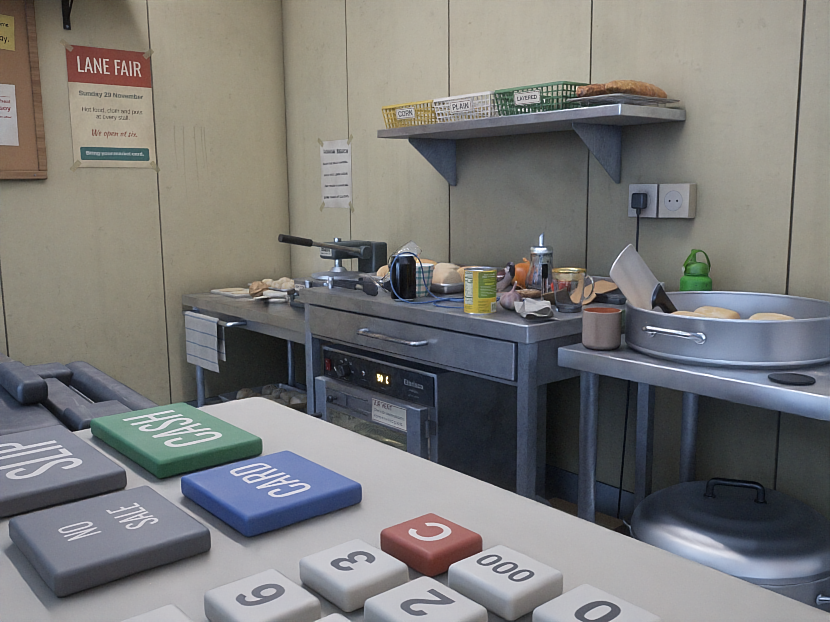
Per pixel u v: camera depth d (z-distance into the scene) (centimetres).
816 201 174.2
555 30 223.5
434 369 203.9
